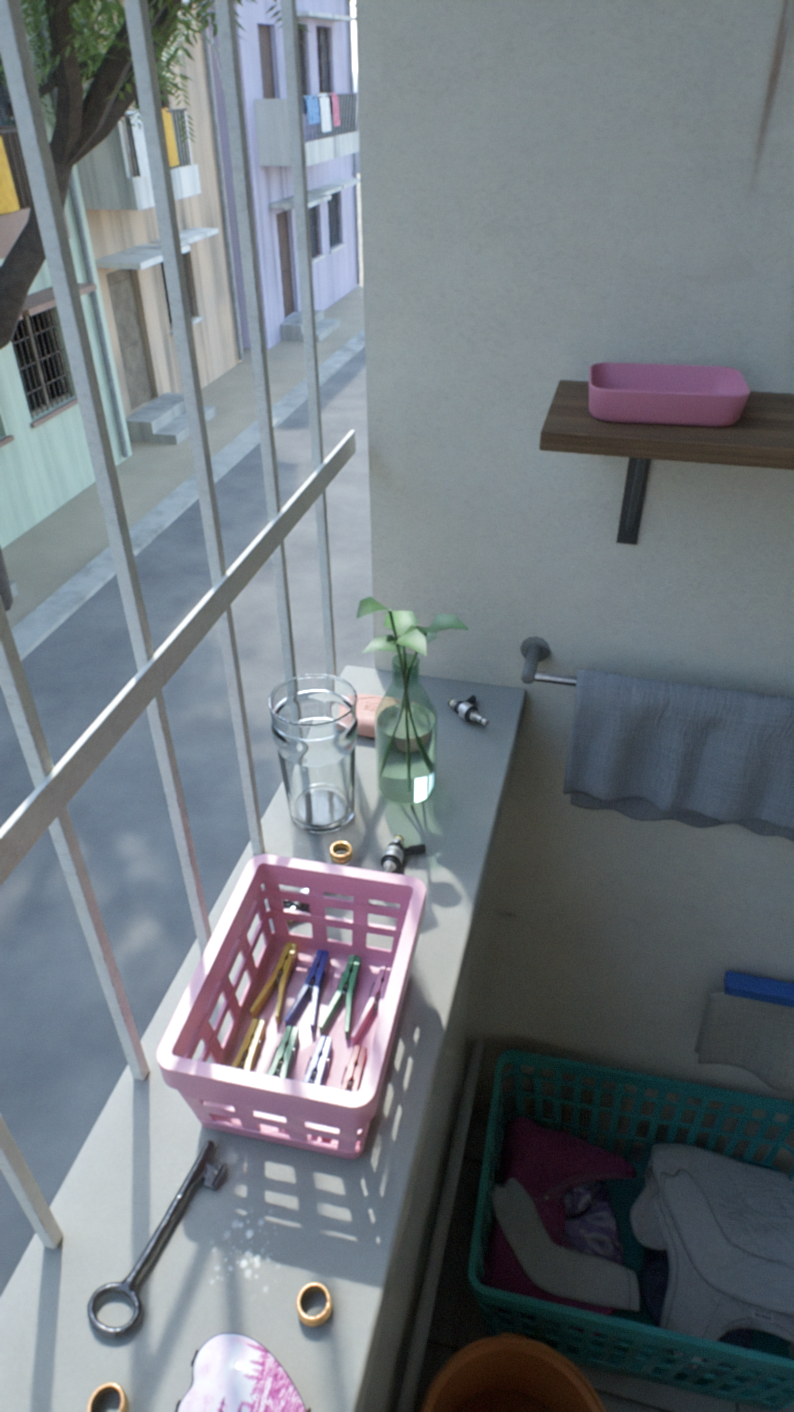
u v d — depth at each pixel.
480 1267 1.321
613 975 1.384
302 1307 0.559
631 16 0.709
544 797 1.207
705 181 0.760
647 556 0.970
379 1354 0.998
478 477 0.966
